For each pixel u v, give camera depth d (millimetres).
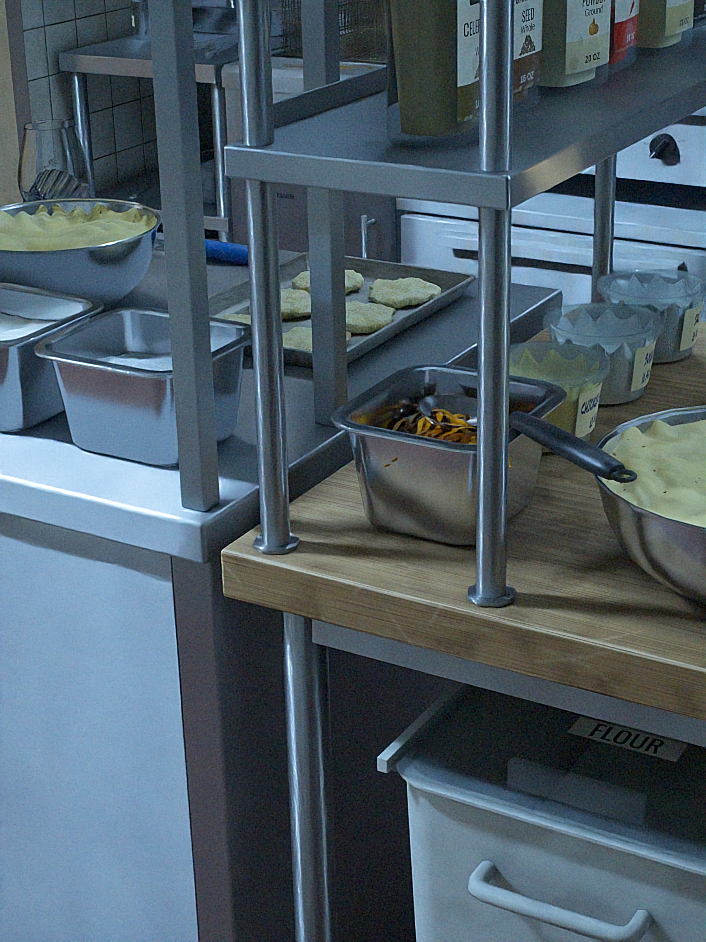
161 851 1624
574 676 1279
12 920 1787
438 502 1394
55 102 3773
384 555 1402
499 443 1267
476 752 1593
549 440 1328
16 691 1650
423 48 1234
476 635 1313
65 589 1562
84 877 1699
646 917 1359
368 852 1841
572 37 1408
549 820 1376
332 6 1482
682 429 1409
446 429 1438
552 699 1335
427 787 1425
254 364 1356
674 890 1341
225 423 1588
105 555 1520
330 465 1605
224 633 1498
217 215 3689
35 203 2068
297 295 1968
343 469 1570
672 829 1682
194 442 1431
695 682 1226
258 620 1545
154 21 1300
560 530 1438
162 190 1354
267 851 1641
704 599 1264
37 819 1704
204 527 1436
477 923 1466
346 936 1831
